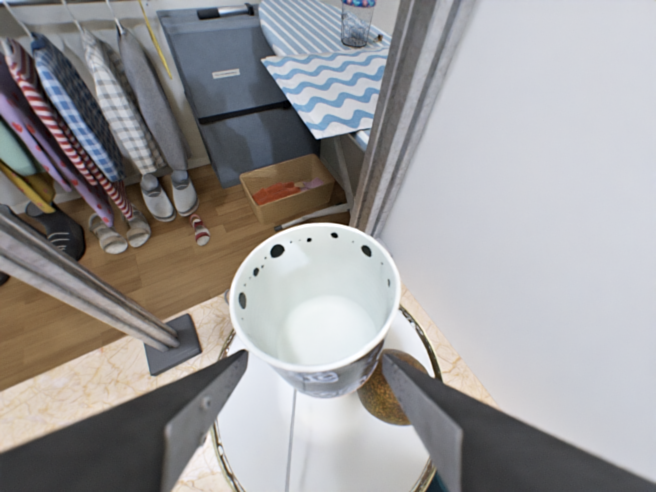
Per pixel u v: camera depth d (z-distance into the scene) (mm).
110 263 1232
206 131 1245
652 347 185
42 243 169
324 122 476
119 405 66
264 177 1476
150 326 279
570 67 166
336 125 474
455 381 361
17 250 152
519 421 67
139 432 55
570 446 56
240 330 115
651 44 137
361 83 563
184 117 1394
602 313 203
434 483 299
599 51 153
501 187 233
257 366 313
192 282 1216
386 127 285
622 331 196
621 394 214
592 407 239
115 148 1064
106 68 778
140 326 269
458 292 332
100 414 61
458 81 230
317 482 259
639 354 193
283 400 323
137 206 1427
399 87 238
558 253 214
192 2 1085
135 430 55
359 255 159
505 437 59
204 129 1234
